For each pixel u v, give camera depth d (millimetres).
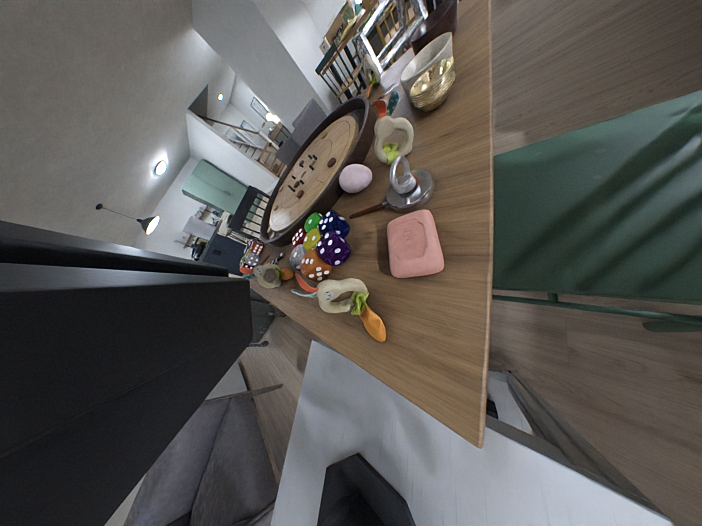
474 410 116
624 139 272
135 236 3877
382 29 2302
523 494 142
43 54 1033
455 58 288
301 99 2686
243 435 801
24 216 1412
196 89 3051
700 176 211
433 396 136
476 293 143
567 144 325
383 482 211
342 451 268
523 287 297
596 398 399
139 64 1711
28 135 1170
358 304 193
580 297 477
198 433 822
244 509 567
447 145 226
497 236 355
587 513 120
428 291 172
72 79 1245
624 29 630
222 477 674
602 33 678
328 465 274
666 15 559
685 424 320
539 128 719
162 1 1569
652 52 551
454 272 162
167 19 1725
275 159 4791
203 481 739
